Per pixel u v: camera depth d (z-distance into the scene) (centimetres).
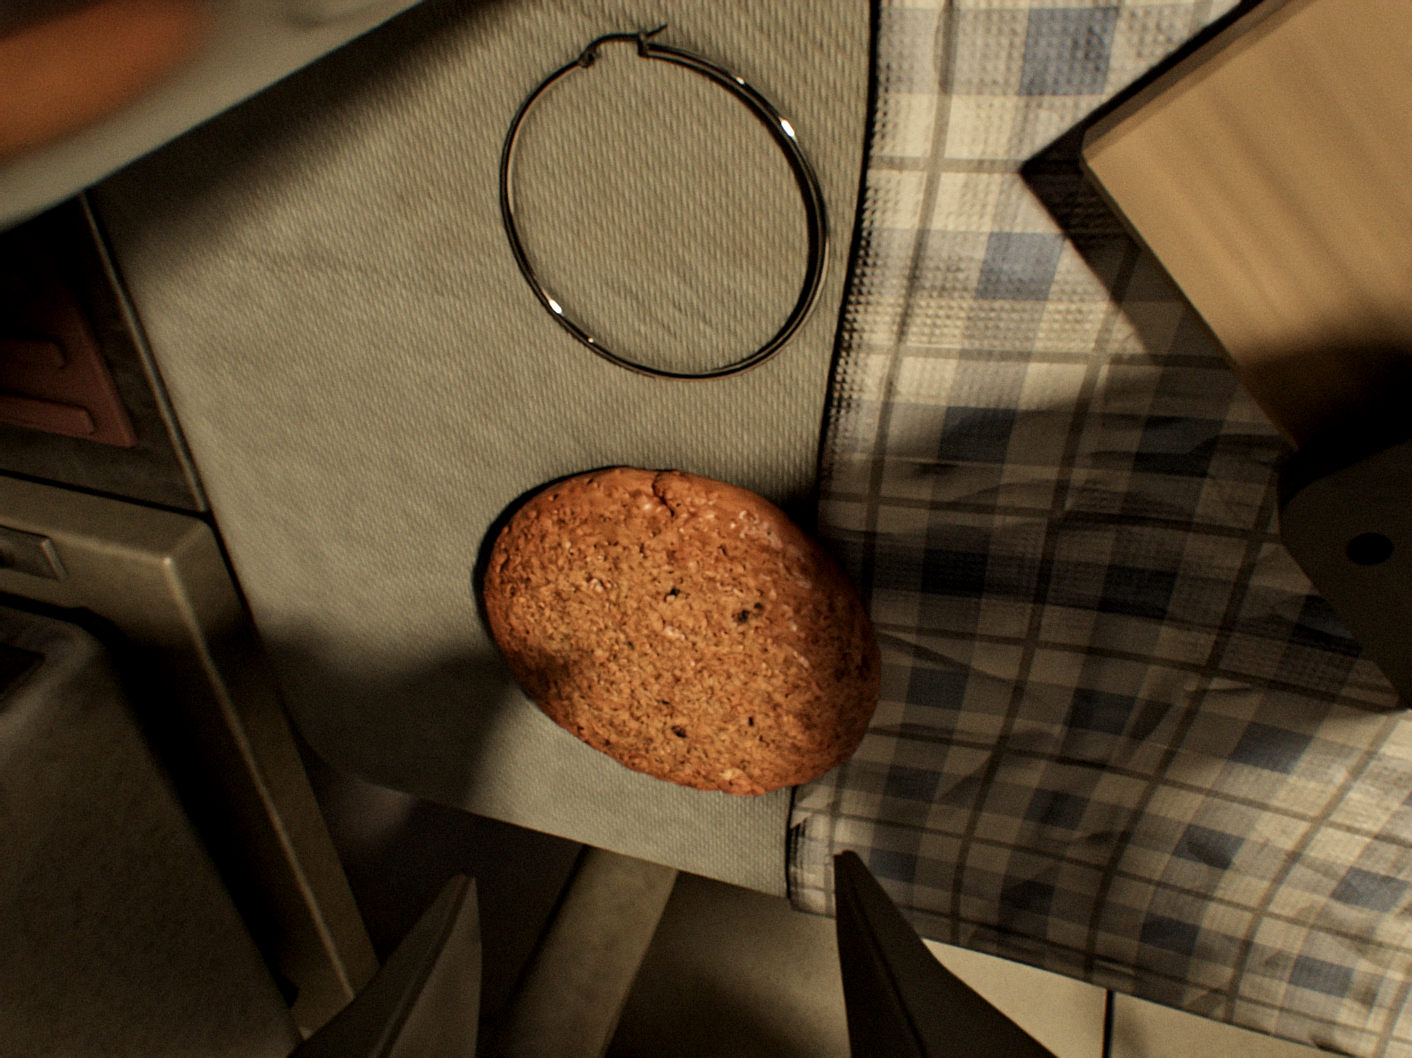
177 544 33.5
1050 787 26.2
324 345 25.0
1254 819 24.8
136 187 23.9
